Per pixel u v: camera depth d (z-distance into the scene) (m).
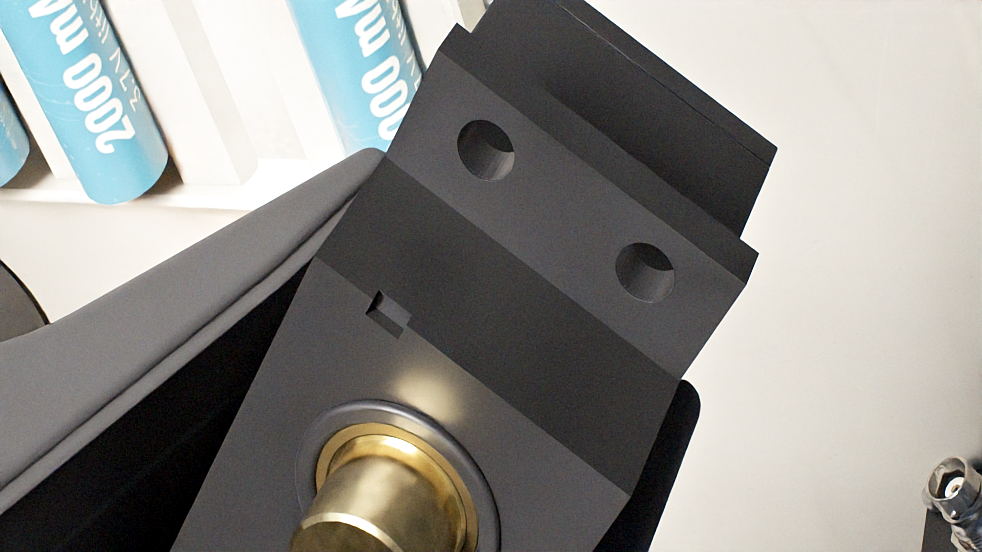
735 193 0.114
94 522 0.110
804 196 0.352
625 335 0.102
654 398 0.100
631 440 0.097
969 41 0.316
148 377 0.107
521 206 0.100
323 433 0.100
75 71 0.353
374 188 0.100
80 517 0.108
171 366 0.108
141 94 0.370
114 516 0.112
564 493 0.096
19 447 0.101
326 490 0.097
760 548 0.434
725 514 0.429
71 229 0.425
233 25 0.358
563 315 0.101
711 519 0.432
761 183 0.116
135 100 0.367
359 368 0.098
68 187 0.396
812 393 0.391
